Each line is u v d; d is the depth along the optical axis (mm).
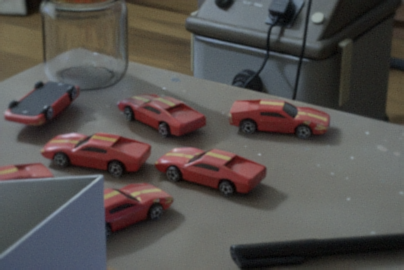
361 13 2187
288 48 2060
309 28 2062
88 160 728
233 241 647
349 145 773
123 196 658
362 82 2245
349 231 660
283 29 2081
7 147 764
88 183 398
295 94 1949
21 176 683
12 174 684
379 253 636
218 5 2156
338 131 795
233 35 2116
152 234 654
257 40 2091
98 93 858
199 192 705
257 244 622
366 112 2306
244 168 704
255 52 2108
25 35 3195
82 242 393
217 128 798
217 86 874
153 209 665
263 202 693
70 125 800
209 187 711
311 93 2084
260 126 786
